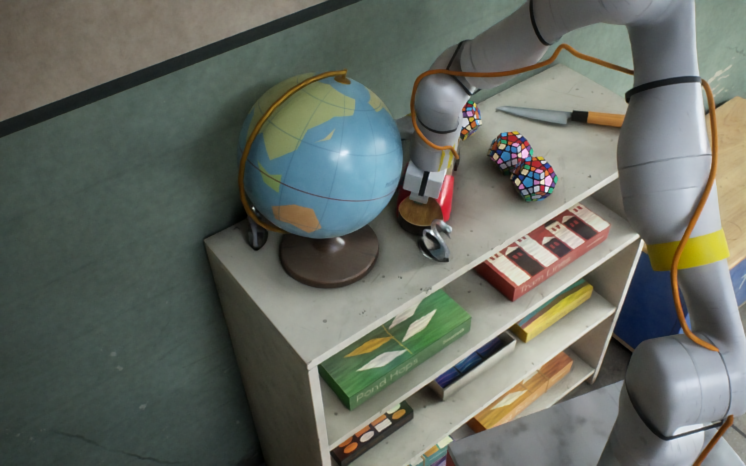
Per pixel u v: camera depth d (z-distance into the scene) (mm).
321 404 1160
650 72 743
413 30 1288
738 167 2088
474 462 978
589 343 1999
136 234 1163
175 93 1057
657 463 772
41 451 1316
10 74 894
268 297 1157
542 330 1771
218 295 1372
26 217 1022
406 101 1387
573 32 1605
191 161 1147
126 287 1215
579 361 2053
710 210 700
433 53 1357
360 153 968
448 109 974
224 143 1168
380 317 1122
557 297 1798
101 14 922
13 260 1049
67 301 1154
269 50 1118
